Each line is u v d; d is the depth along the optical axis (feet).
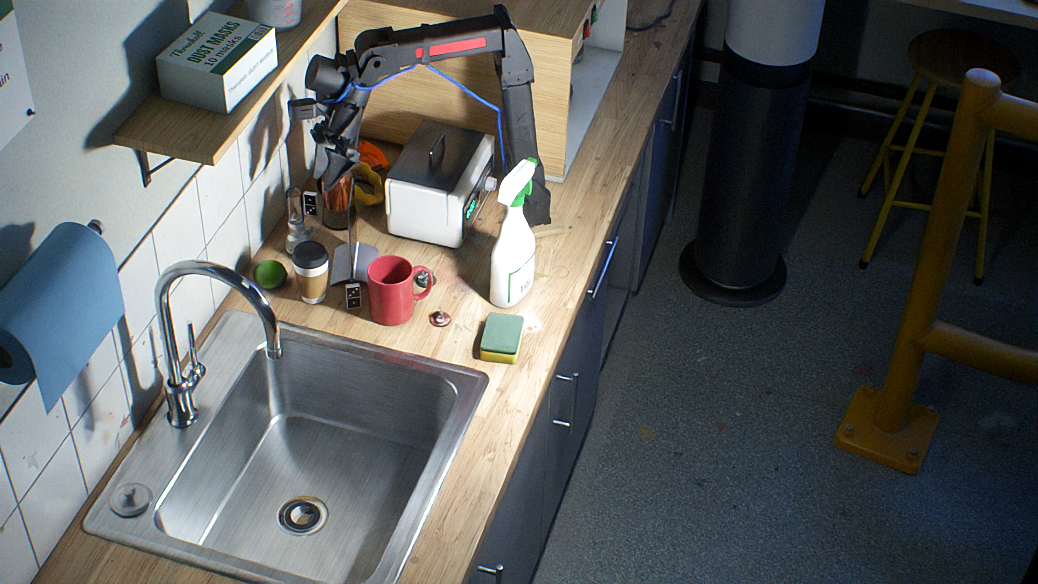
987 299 13.044
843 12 14.116
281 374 8.162
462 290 8.402
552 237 8.816
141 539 6.866
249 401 7.945
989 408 11.942
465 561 6.871
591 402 10.894
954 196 9.933
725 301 12.790
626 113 9.902
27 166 5.925
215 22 6.948
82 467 6.927
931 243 10.262
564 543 10.685
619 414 11.747
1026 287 13.200
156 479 7.171
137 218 7.027
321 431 8.242
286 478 7.954
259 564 6.790
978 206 14.150
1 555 6.300
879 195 14.220
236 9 7.497
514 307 8.306
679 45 10.635
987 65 12.276
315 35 7.364
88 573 6.700
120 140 6.585
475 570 7.756
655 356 12.296
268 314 6.757
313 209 8.855
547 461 9.404
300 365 8.108
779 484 11.213
